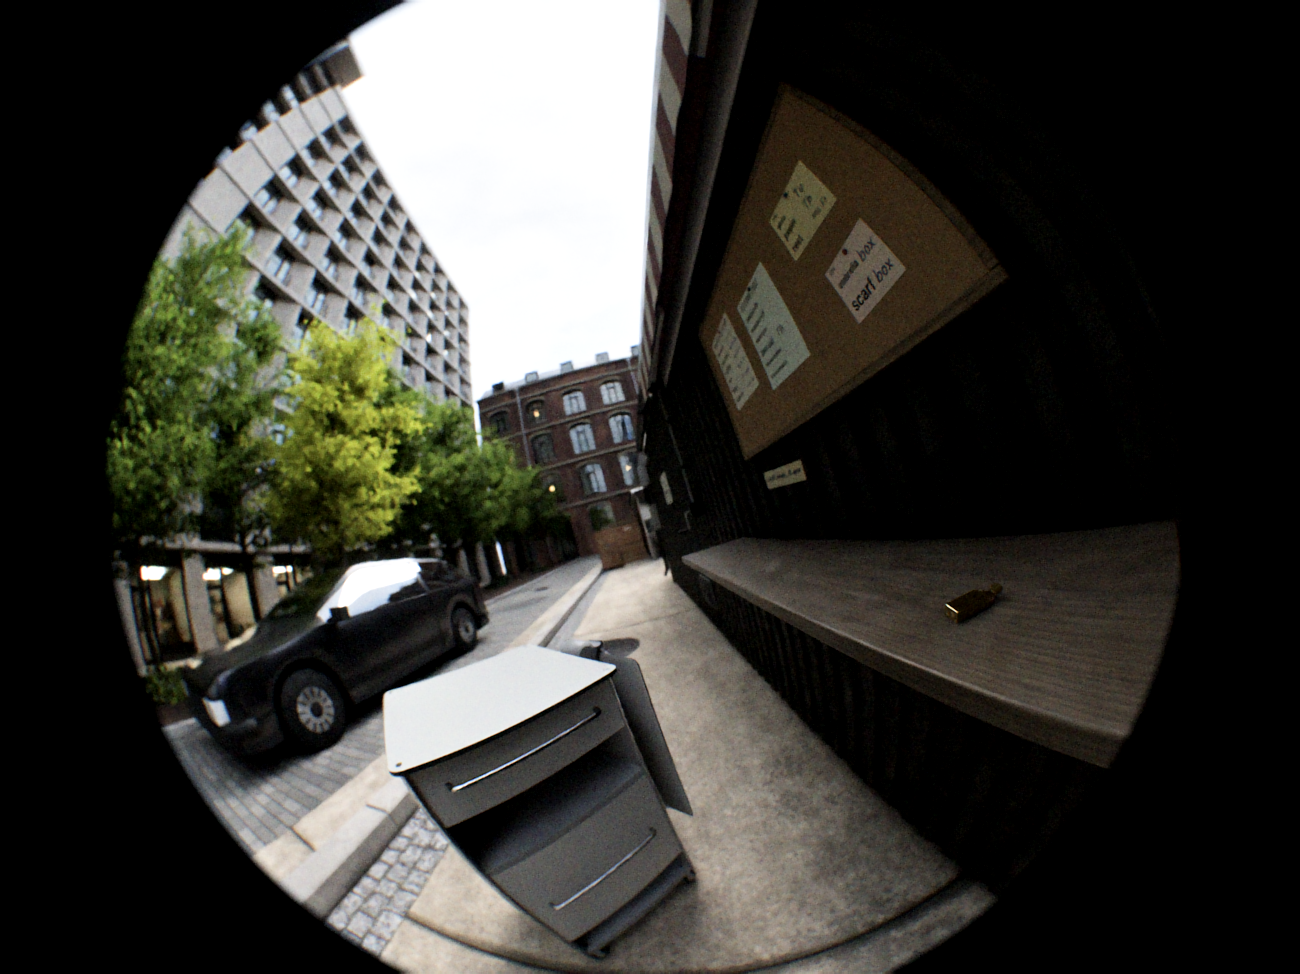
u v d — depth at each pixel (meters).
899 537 0.511
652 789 0.492
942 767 0.296
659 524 5.367
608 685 0.529
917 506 0.440
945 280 0.233
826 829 0.473
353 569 2.248
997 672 0.097
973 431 0.294
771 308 0.678
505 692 0.488
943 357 0.314
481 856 0.235
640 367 1.869
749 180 0.498
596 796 0.425
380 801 0.579
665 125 0.420
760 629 1.481
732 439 1.270
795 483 0.887
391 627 2.291
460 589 3.894
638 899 0.333
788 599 0.441
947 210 0.166
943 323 0.268
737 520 1.524
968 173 0.104
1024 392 0.192
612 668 0.535
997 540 0.254
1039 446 0.186
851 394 0.560
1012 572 0.176
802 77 0.187
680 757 1.112
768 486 1.052
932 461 0.381
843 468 0.656
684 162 0.603
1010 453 0.231
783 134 0.322
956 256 0.197
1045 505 0.186
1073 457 0.128
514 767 0.345
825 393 0.601
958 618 0.175
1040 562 0.149
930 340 0.327
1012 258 0.129
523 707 0.420
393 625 2.331
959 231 0.170
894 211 0.246
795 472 0.851
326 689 1.229
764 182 0.463
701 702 1.565
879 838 0.338
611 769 0.512
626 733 0.520
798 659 1.108
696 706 1.536
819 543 0.745
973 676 0.112
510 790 0.319
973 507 0.321
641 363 1.791
